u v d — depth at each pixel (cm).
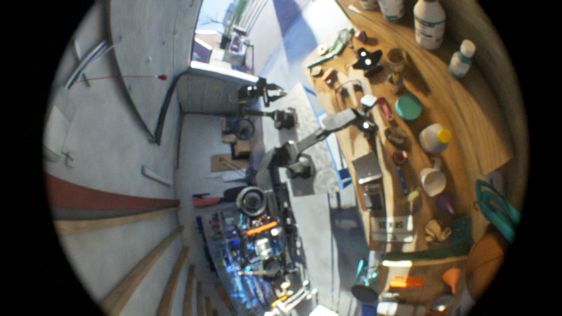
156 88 106.1
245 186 374.8
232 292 199.7
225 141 393.0
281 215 205.8
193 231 233.4
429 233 21.1
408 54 23.4
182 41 123.7
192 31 126.4
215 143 374.3
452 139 19.2
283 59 235.1
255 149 355.1
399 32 12.5
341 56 53.9
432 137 18.1
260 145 326.2
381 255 87.2
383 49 35.1
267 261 169.8
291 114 92.9
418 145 30.8
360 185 51.5
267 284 244.3
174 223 190.3
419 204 28.9
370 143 47.7
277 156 49.8
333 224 148.8
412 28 9.6
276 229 204.8
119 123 51.4
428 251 22.5
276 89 53.6
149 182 117.5
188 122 332.8
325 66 63.7
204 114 373.4
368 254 101.6
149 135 123.7
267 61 299.9
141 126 97.1
